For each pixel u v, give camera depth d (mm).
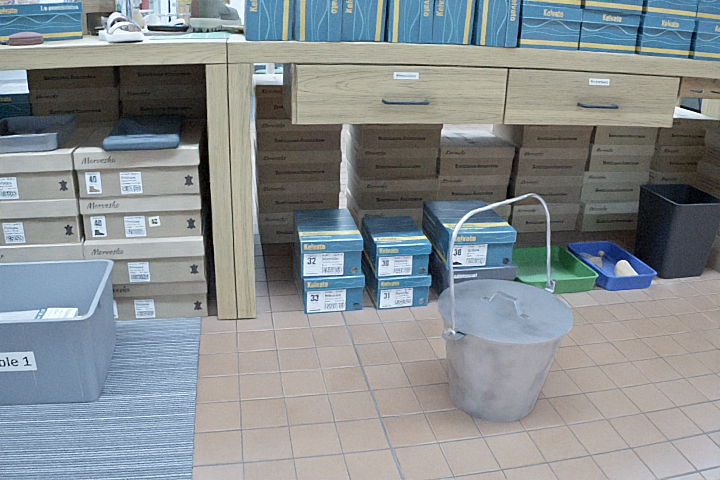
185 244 1710
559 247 2291
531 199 2554
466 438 1353
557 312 1400
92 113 2103
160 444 1291
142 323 1776
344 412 1429
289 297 1971
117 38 1473
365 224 2006
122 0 1863
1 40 1564
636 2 1700
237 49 1539
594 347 1727
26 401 1375
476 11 1636
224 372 1563
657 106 1832
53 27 1630
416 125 2323
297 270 1973
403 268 1880
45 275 1585
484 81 1698
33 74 2001
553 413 1439
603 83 1768
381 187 2387
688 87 1899
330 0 1533
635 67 1767
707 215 2087
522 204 2555
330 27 1559
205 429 1348
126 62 1495
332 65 1603
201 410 1412
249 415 1404
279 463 1258
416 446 1323
